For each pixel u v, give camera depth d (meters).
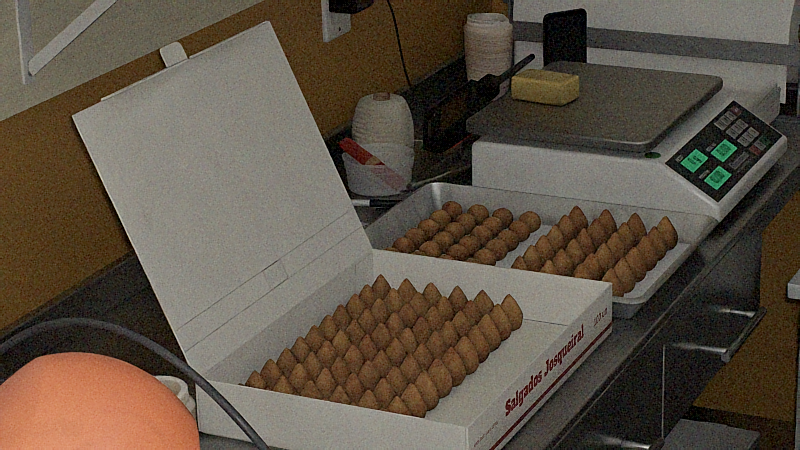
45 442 0.935
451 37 3.296
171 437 0.966
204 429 2.066
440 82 3.192
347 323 2.267
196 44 2.565
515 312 2.282
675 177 2.587
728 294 2.608
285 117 2.320
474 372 2.190
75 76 2.329
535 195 2.645
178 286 2.067
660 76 2.872
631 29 3.121
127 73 2.428
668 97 2.771
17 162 2.246
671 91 2.799
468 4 3.342
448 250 2.483
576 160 2.639
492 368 2.199
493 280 2.331
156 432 0.960
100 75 2.375
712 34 3.066
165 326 2.345
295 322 2.233
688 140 2.684
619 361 2.216
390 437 1.968
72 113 2.332
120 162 2.048
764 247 3.362
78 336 2.323
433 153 2.937
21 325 2.233
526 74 2.777
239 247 2.174
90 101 2.363
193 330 2.067
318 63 2.878
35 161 2.277
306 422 2.006
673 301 2.376
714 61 3.080
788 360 3.410
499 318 2.254
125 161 2.055
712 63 3.082
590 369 2.198
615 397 2.209
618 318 2.331
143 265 2.032
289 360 2.154
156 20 2.472
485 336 2.225
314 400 1.993
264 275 2.198
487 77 2.824
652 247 2.451
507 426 2.020
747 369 3.449
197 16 2.559
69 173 2.342
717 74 3.085
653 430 2.378
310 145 2.346
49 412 0.945
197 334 2.070
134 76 2.443
